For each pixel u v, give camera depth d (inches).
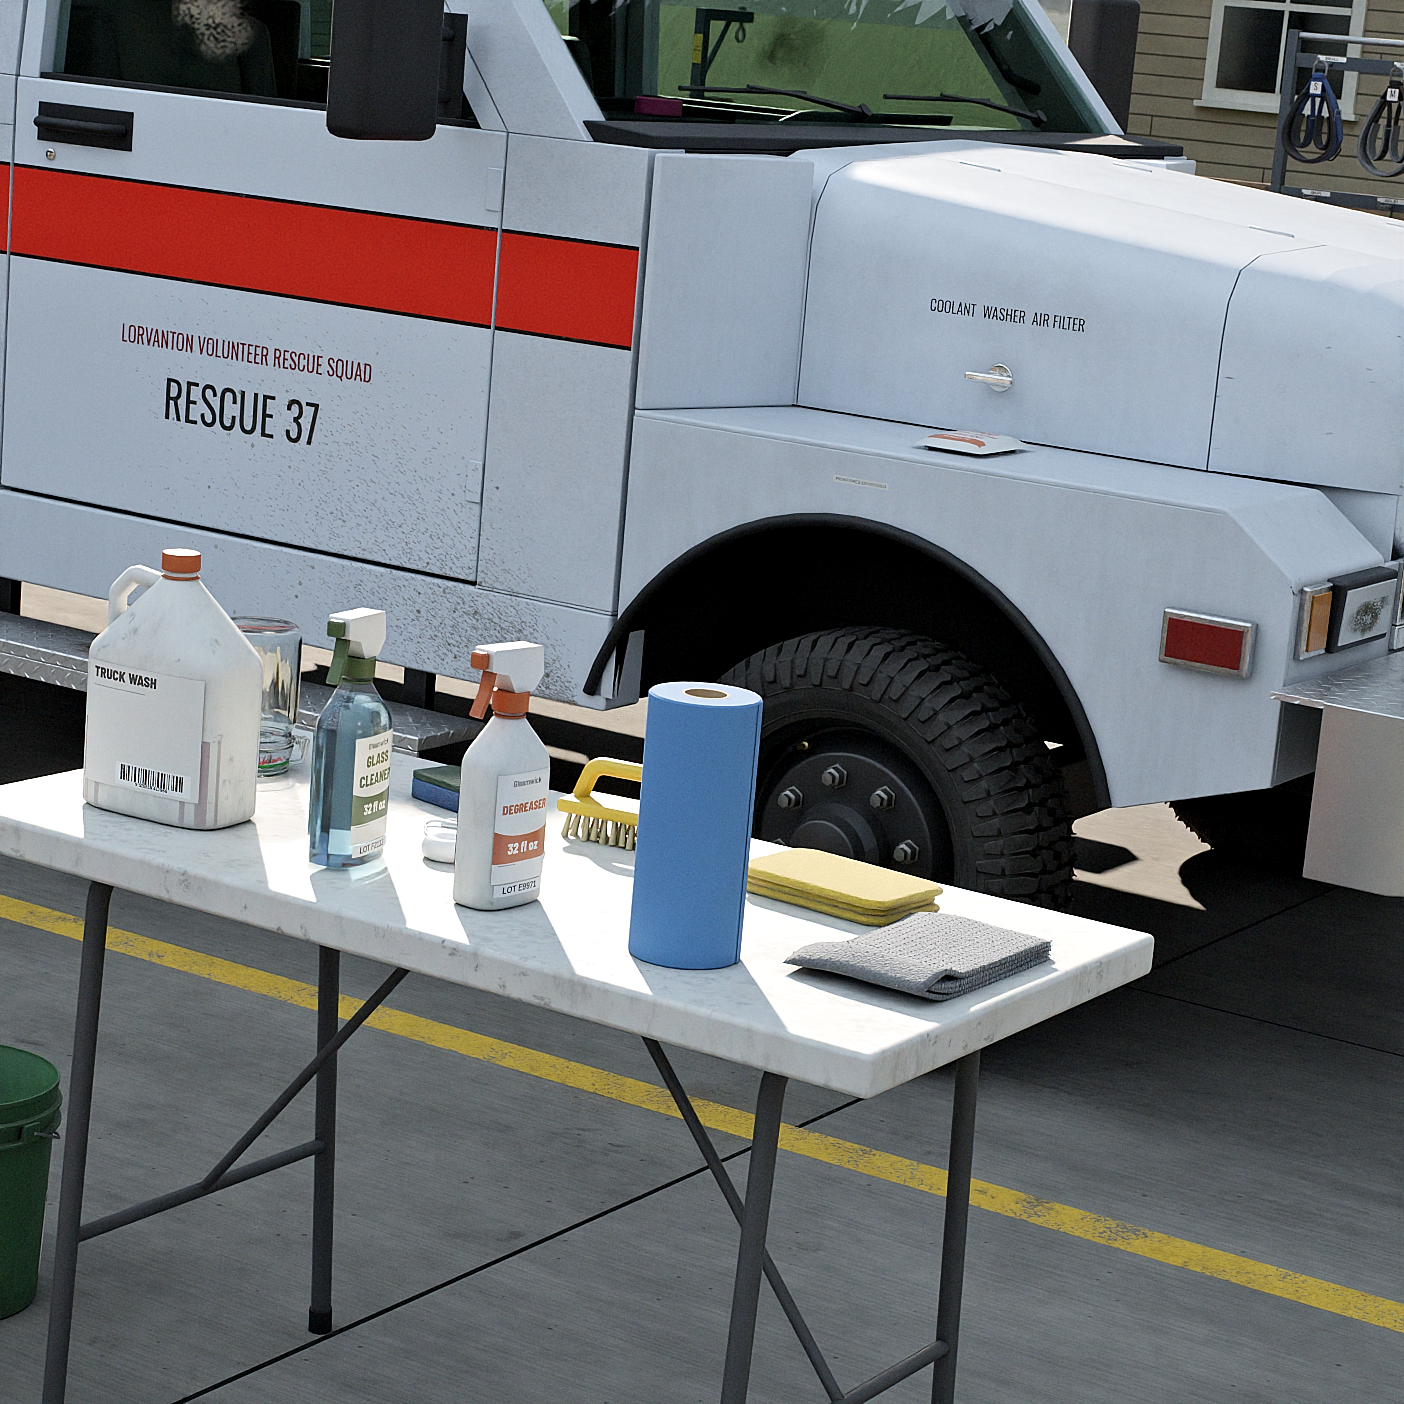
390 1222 180.55
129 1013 212.03
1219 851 278.47
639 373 215.24
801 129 234.19
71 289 240.90
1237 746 195.51
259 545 234.39
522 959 128.94
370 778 138.93
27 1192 162.79
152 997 215.65
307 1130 193.62
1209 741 196.45
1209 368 207.71
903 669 208.49
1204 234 214.88
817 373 223.16
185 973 221.30
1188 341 208.24
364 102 207.46
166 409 237.39
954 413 217.90
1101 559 198.77
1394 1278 184.96
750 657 214.81
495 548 223.14
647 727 128.94
